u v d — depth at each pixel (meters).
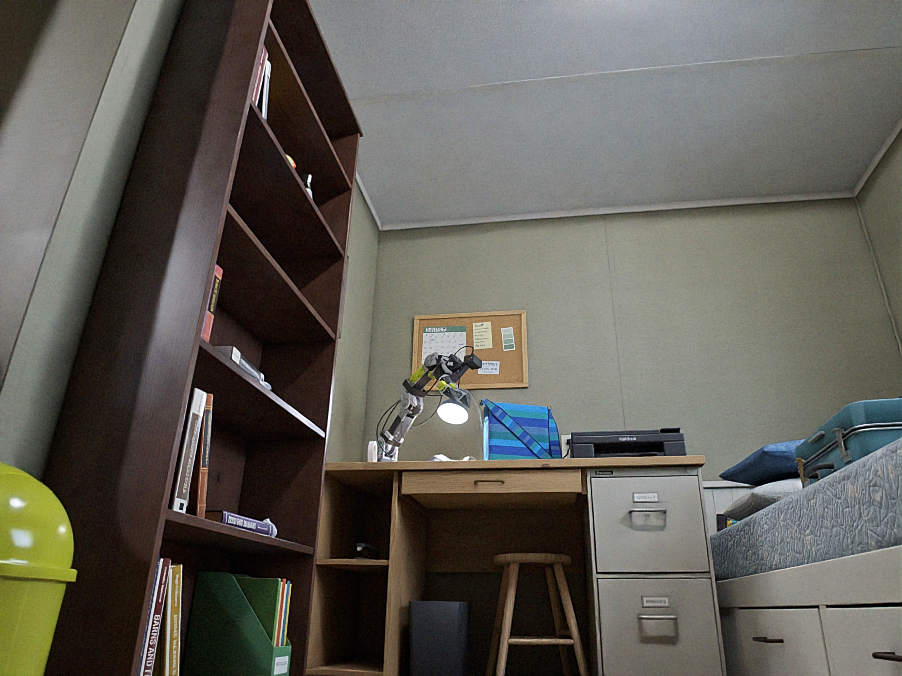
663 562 1.951
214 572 1.470
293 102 1.738
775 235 2.994
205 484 1.161
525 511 2.606
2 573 0.591
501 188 3.089
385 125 2.698
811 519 1.333
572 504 2.373
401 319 3.139
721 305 2.892
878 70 2.334
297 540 1.639
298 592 1.582
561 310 3.016
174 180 1.288
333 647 2.269
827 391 2.649
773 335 2.791
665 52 2.303
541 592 2.510
